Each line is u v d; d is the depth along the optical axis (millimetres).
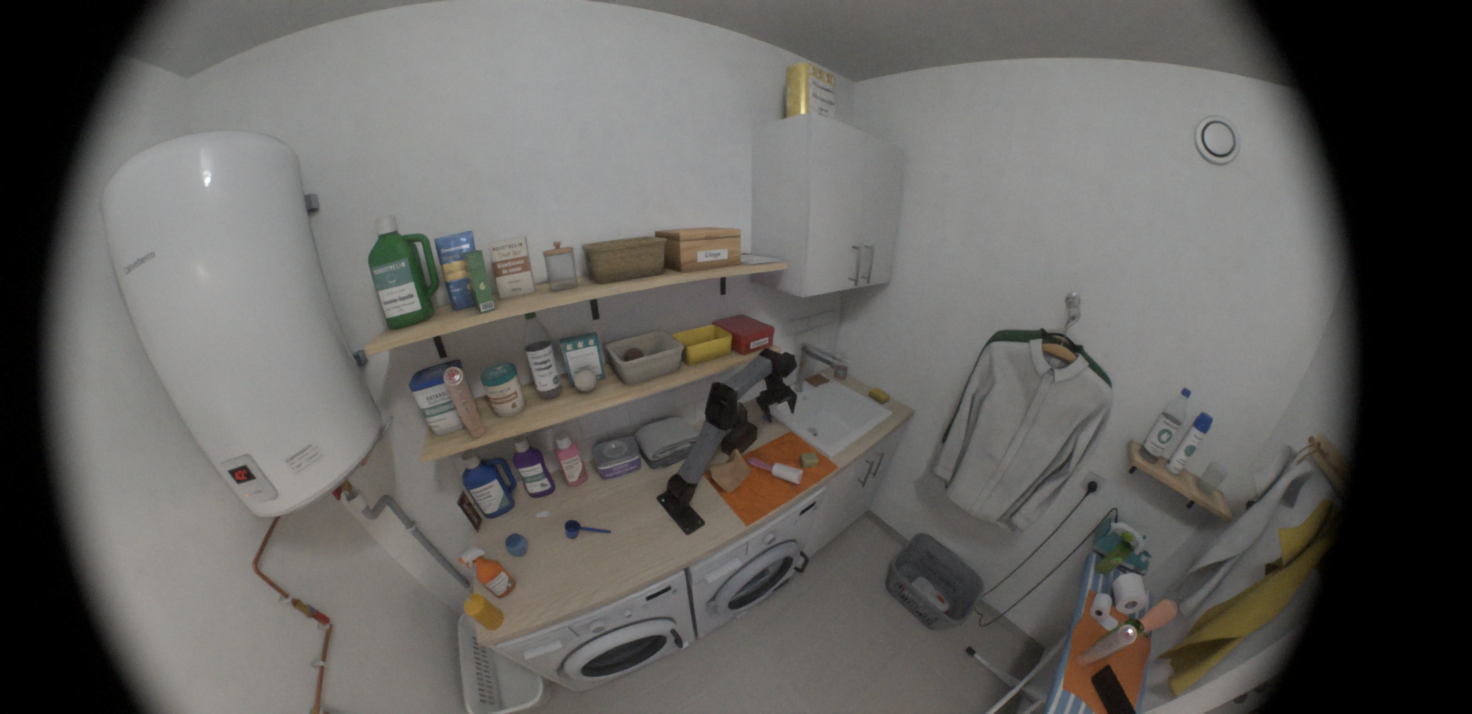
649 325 1126
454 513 971
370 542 766
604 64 682
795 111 879
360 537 722
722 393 906
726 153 997
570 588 720
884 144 970
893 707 804
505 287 719
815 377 1682
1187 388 343
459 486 950
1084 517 677
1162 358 418
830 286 1101
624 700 947
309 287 369
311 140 362
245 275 222
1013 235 813
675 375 993
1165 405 415
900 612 1212
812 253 988
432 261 588
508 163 688
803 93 837
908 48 720
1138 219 408
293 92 272
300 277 342
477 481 832
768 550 1095
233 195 169
